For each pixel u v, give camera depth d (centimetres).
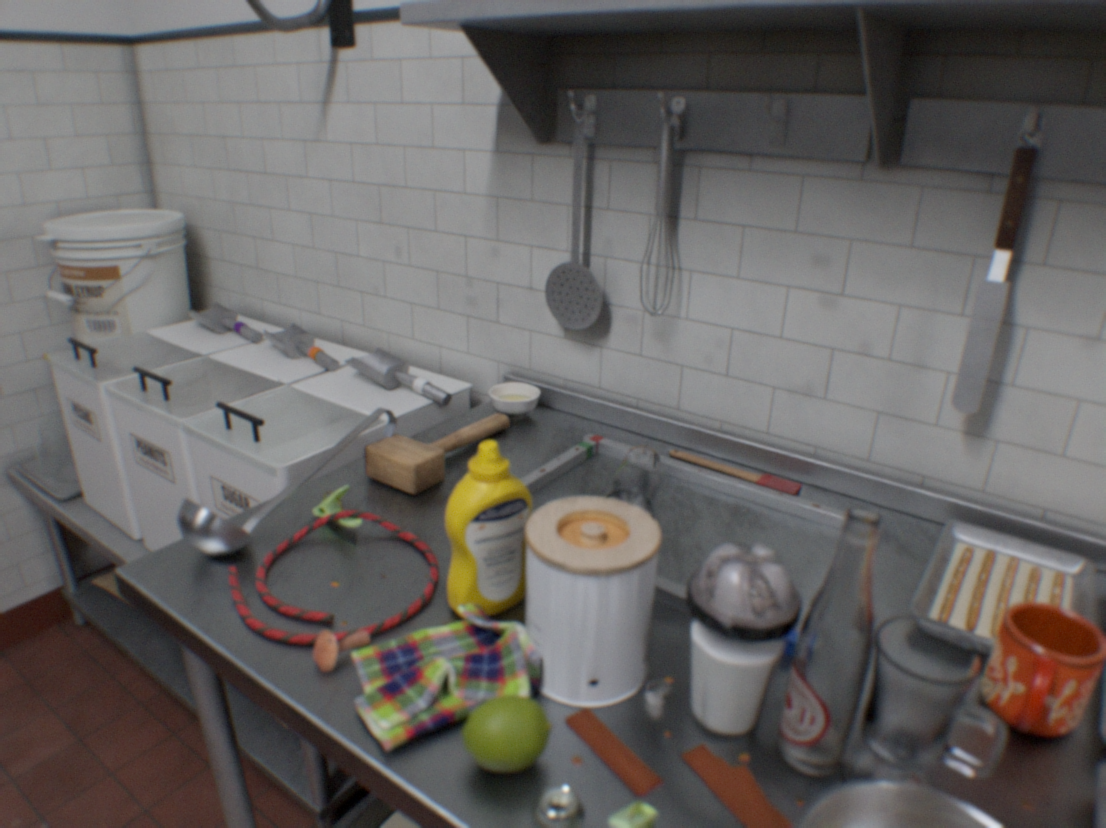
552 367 133.6
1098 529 89.5
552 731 64.9
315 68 145.8
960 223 88.6
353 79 140.6
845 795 52.2
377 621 78.1
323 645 70.5
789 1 70.5
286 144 158.1
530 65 111.2
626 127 110.1
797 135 96.1
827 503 103.7
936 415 97.2
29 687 180.2
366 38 135.4
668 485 107.7
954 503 97.1
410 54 130.5
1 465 182.1
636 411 123.1
